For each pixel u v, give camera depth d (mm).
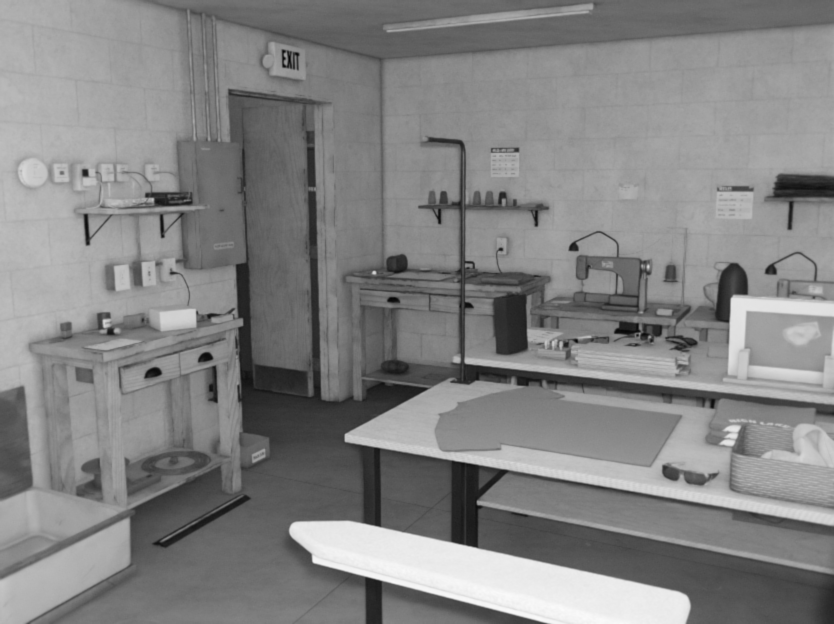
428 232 5966
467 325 5934
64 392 3524
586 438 2408
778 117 4788
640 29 4767
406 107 5895
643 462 2203
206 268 4238
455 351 6012
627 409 2699
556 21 4498
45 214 3495
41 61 3424
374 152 5942
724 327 4582
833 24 4588
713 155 4985
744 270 4584
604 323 5460
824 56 4632
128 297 3945
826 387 2612
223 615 2981
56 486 3570
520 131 5527
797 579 3219
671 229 5167
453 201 5836
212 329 3836
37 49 3403
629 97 5162
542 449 2318
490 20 4263
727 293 4576
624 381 2907
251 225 5874
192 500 4035
